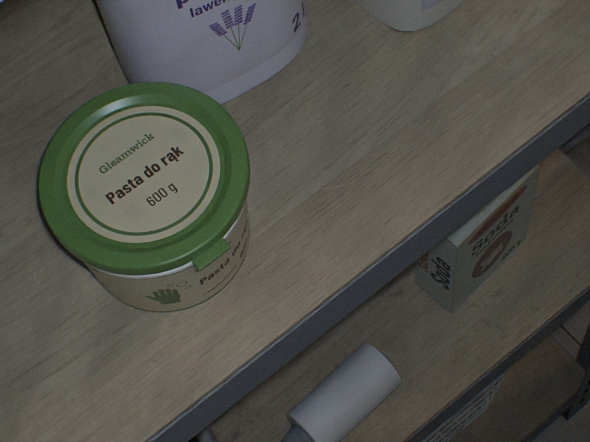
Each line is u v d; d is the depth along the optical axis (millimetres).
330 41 812
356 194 757
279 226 751
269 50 772
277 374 1156
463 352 1150
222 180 672
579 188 1219
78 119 695
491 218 1057
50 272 750
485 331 1157
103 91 809
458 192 751
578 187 1219
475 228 1042
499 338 1153
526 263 1186
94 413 706
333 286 730
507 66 791
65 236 660
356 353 1112
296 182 765
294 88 797
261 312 726
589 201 1211
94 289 742
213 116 688
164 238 658
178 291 696
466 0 818
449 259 1069
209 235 653
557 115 771
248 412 1141
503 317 1162
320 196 759
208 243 653
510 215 1098
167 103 698
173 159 679
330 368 1154
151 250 653
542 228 1202
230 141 679
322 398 1088
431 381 1139
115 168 680
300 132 781
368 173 763
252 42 754
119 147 686
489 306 1169
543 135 770
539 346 1591
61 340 729
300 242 745
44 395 713
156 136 687
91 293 741
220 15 715
